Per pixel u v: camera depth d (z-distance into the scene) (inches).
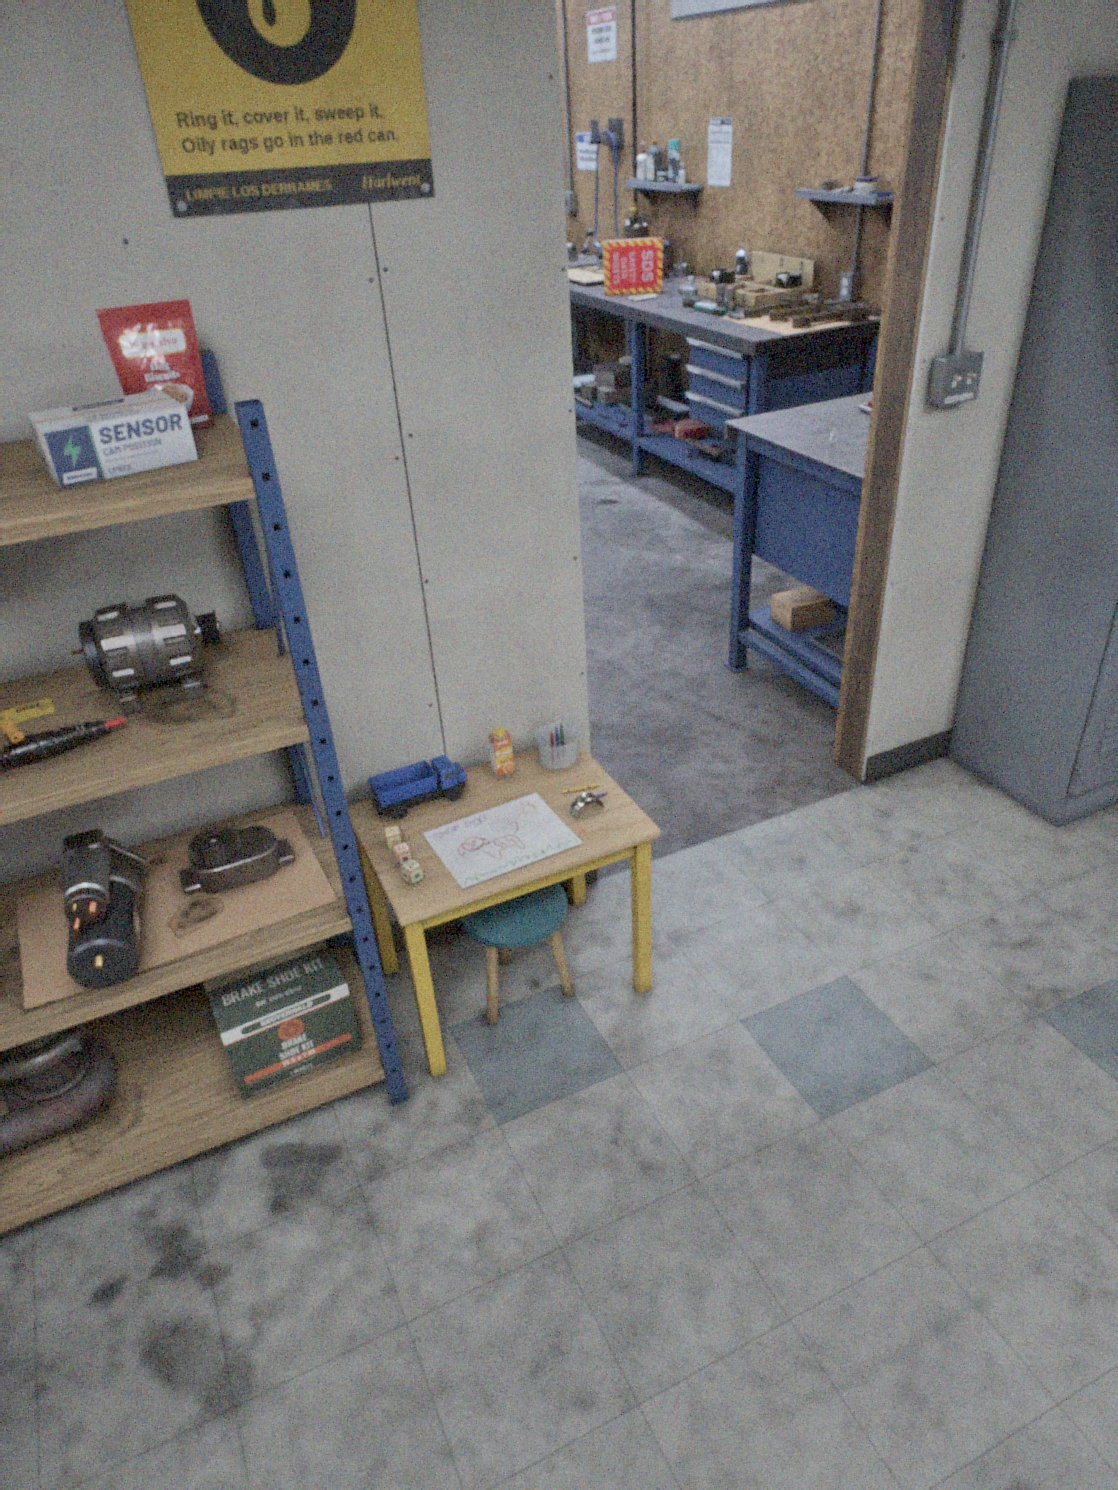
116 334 62.73
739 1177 80.05
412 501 81.45
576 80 256.60
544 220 75.59
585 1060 90.48
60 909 78.32
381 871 83.36
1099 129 88.13
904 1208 77.16
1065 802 112.50
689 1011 94.60
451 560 85.39
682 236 233.36
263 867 79.46
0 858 80.75
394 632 86.30
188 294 67.94
